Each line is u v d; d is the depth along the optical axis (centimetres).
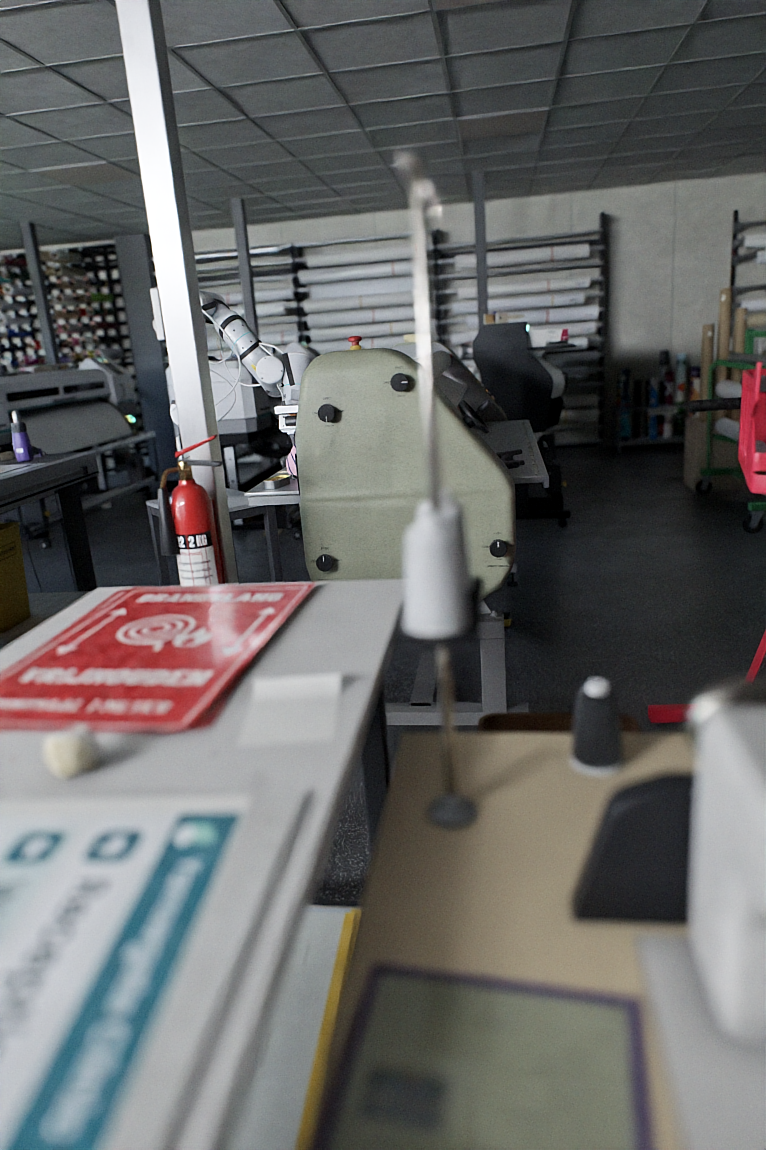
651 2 341.0
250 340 287.2
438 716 264.2
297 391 274.4
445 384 344.6
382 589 149.2
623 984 68.4
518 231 831.4
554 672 318.8
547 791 97.7
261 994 57.8
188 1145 47.2
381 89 430.8
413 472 231.5
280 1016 139.9
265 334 871.1
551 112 503.7
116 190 634.0
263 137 509.7
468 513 230.6
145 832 77.6
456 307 833.2
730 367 565.5
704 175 776.0
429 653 313.2
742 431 194.9
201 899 67.5
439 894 81.2
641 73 438.3
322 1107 59.5
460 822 91.9
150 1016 55.9
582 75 432.3
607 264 828.7
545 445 317.6
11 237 820.0
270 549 314.0
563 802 95.2
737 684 67.2
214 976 59.1
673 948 71.9
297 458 236.8
